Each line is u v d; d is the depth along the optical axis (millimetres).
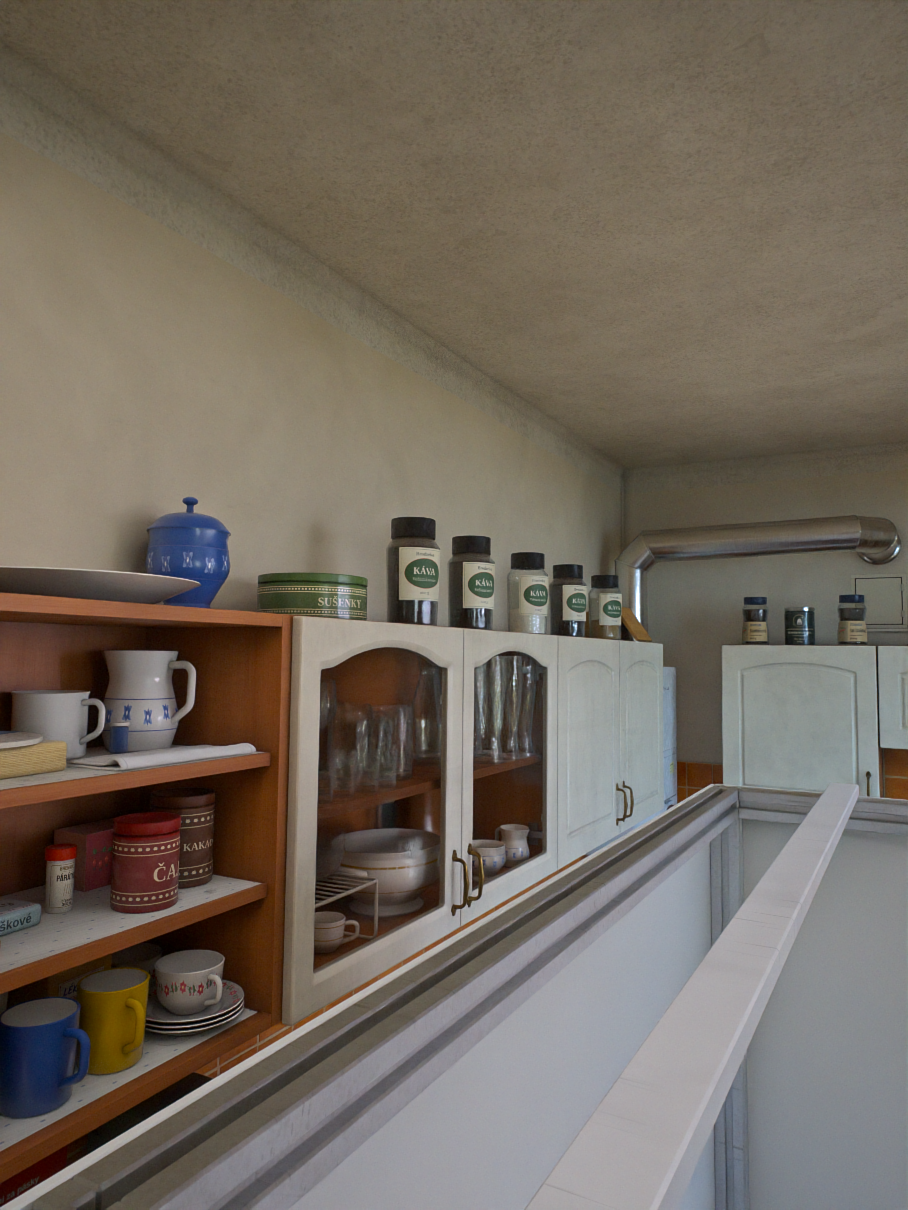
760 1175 1212
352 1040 430
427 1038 463
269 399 1624
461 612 1862
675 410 2733
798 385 2474
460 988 480
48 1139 867
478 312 1976
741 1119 1191
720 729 3358
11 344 1161
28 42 1131
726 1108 1210
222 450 1510
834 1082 1175
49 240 1216
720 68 1160
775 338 2116
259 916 1186
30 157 1194
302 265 1718
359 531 1880
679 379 2431
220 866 1226
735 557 3095
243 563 1551
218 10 1068
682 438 3078
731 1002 424
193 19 1084
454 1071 553
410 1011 446
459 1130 557
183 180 1432
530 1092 658
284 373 1665
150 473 1366
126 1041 1004
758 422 2862
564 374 2399
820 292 1852
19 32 1113
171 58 1155
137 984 1065
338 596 1412
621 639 2863
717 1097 347
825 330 2062
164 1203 292
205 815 1175
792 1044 1203
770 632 3293
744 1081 1215
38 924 997
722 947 504
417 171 1409
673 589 3483
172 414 1410
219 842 1230
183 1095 1183
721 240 1627
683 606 3459
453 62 1153
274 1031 1591
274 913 1175
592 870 750
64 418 1230
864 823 1141
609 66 1157
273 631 1208
